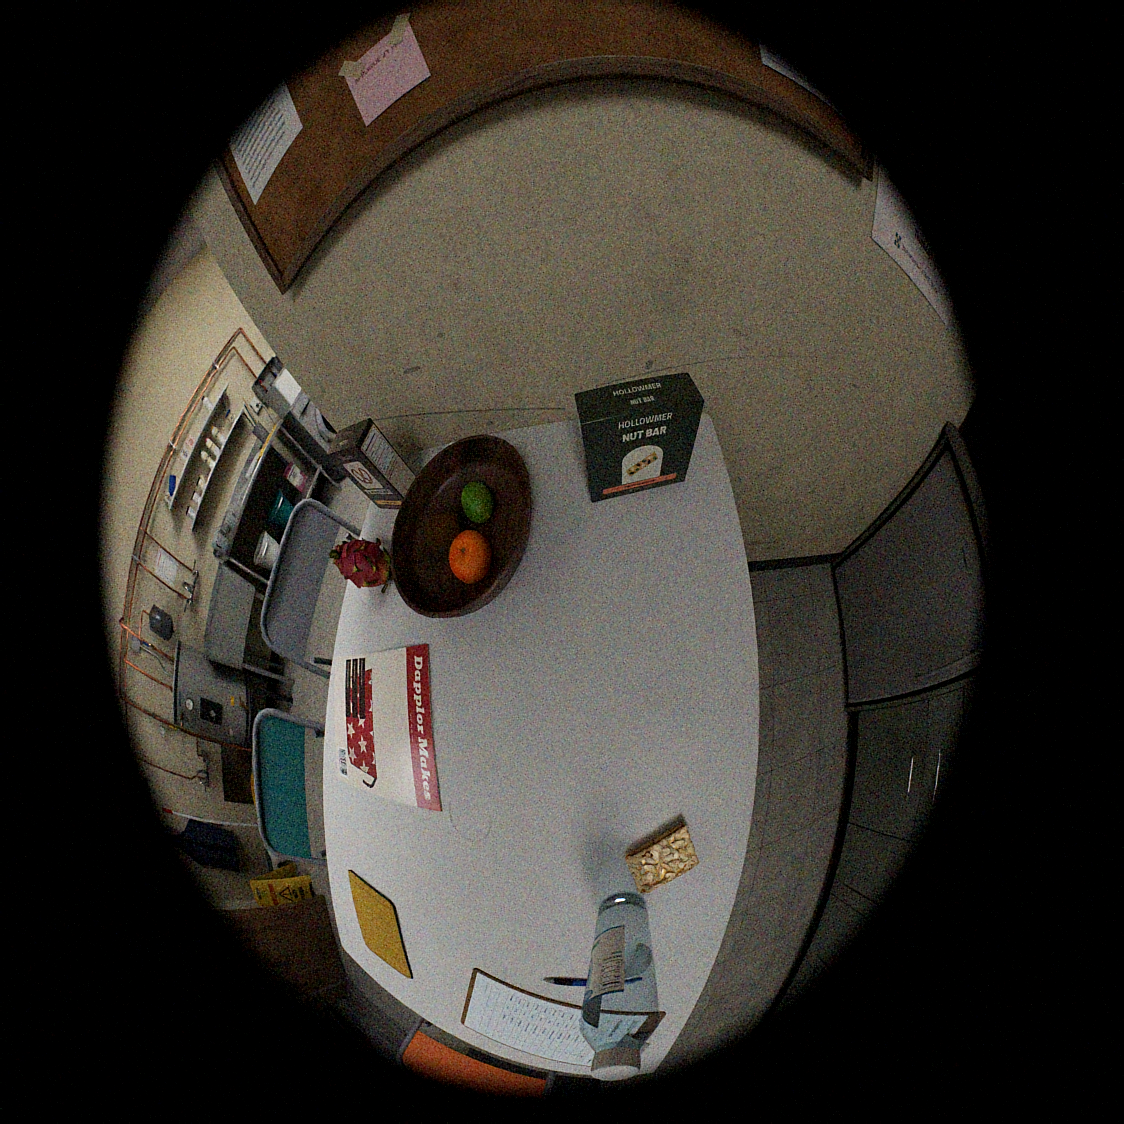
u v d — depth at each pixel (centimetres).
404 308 28.7
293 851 23.3
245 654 105.7
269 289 17.1
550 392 41.3
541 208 19.2
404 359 36.0
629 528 34.5
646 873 16.5
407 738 30.1
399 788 27.1
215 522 89.3
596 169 14.8
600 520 36.1
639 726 25.1
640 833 19.8
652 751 23.6
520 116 10.1
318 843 74.9
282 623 51.0
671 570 30.9
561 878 19.3
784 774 53.6
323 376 35.8
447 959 13.0
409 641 36.5
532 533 38.1
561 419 45.8
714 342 28.5
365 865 21.4
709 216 15.4
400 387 40.6
